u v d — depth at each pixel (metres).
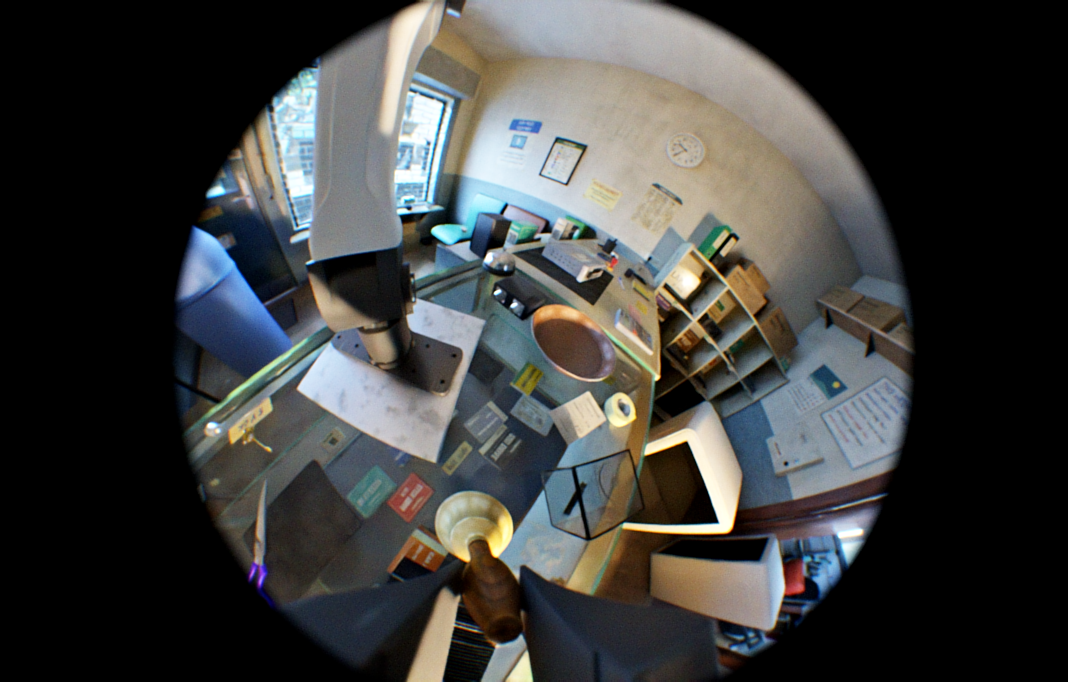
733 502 0.332
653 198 0.982
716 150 0.463
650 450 0.644
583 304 0.480
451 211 1.959
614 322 0.493
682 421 0.648
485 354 0.468
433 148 1.105
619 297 0.640
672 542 0.818
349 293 0.076
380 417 0.142
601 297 0.563
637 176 0.928
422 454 0.143
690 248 0.813
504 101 0.769
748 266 0.676
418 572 0.066
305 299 0.801
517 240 0.677
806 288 0.507
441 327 0.245
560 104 0.695
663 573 0.544
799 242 0.412
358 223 0.057
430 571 0.076
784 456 0.449
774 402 0.754
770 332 0.714
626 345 0.447
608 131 0.756
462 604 0.053
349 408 0.126
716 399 1.367
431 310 0.255
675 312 1.414
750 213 0.588
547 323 0.359
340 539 0.094
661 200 0.958
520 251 0.542
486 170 1.408
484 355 0.465
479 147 1.225
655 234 1.160
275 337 0.421
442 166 1.299
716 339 1.130
